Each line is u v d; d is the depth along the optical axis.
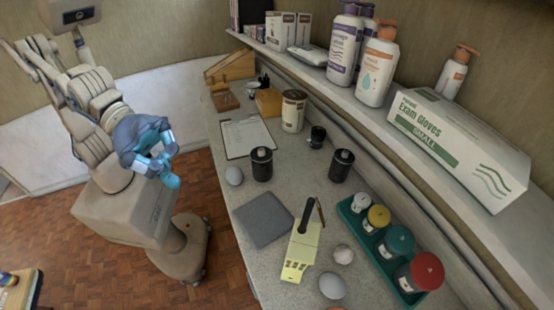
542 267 0.090
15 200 1.216
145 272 1.061
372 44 0.289
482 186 0.167
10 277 0.288
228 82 1.294
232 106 1.038
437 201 0.434
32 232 1.018
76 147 0.401
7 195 1.232
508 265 0.114
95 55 1.050
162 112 1.654
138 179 0.609
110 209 0.501
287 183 0.674
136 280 1.002
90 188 0.553
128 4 0.957
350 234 0.523
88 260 1.013
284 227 0.524
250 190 0.647
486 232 0.146
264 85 1.161
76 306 0.725
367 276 0.422
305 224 0.293
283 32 0.594
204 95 1.203
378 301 0.366
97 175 0.472
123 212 0.498
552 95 0.140
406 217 0.513
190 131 1.932
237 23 1.027
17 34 0.594
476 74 0.269
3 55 0.592
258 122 0.950
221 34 1.446
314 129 0.801
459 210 0.184
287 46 0.636
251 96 1.110
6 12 0.476
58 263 0.907
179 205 1.540
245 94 1.205
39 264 0.837
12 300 0.259
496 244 0.132
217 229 1.399
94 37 0.966
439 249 0.398
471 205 0.173
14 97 0.787
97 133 0.459
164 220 0.716
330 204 0.607
